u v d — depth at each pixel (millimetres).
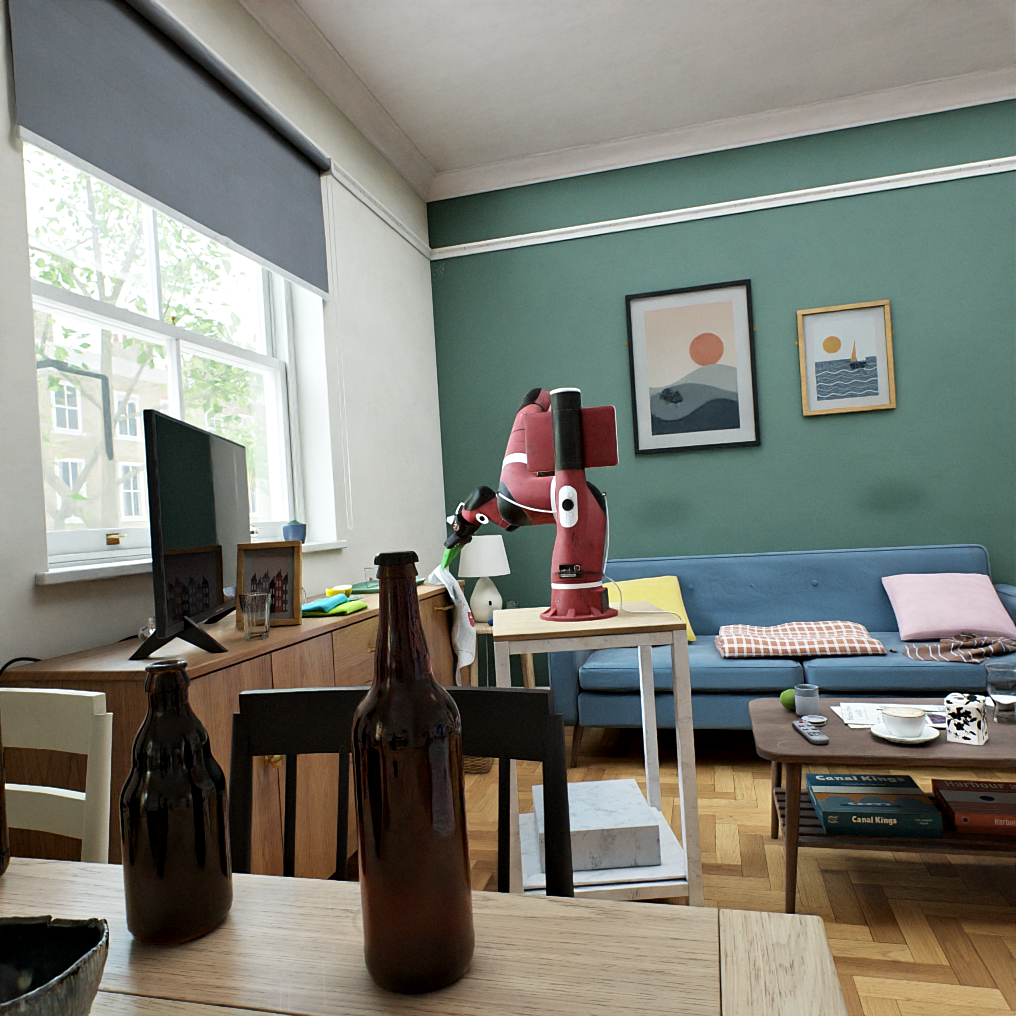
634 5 2741
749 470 3680
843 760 1806
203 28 2265
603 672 2966
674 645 1808
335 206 3037
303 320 2900
